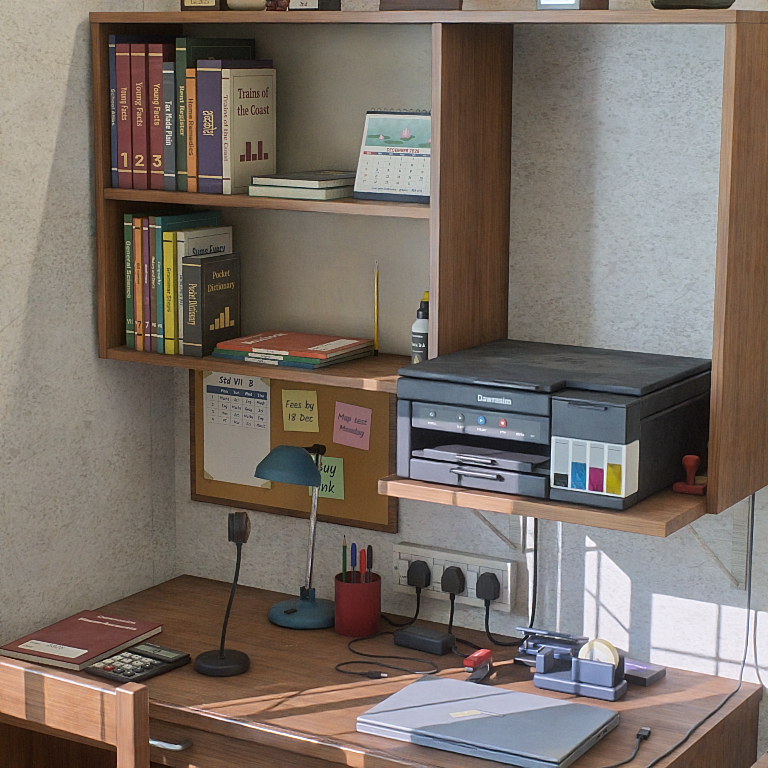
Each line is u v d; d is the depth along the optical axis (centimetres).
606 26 288.9
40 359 312.4
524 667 299.4
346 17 284.8
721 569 284.3
